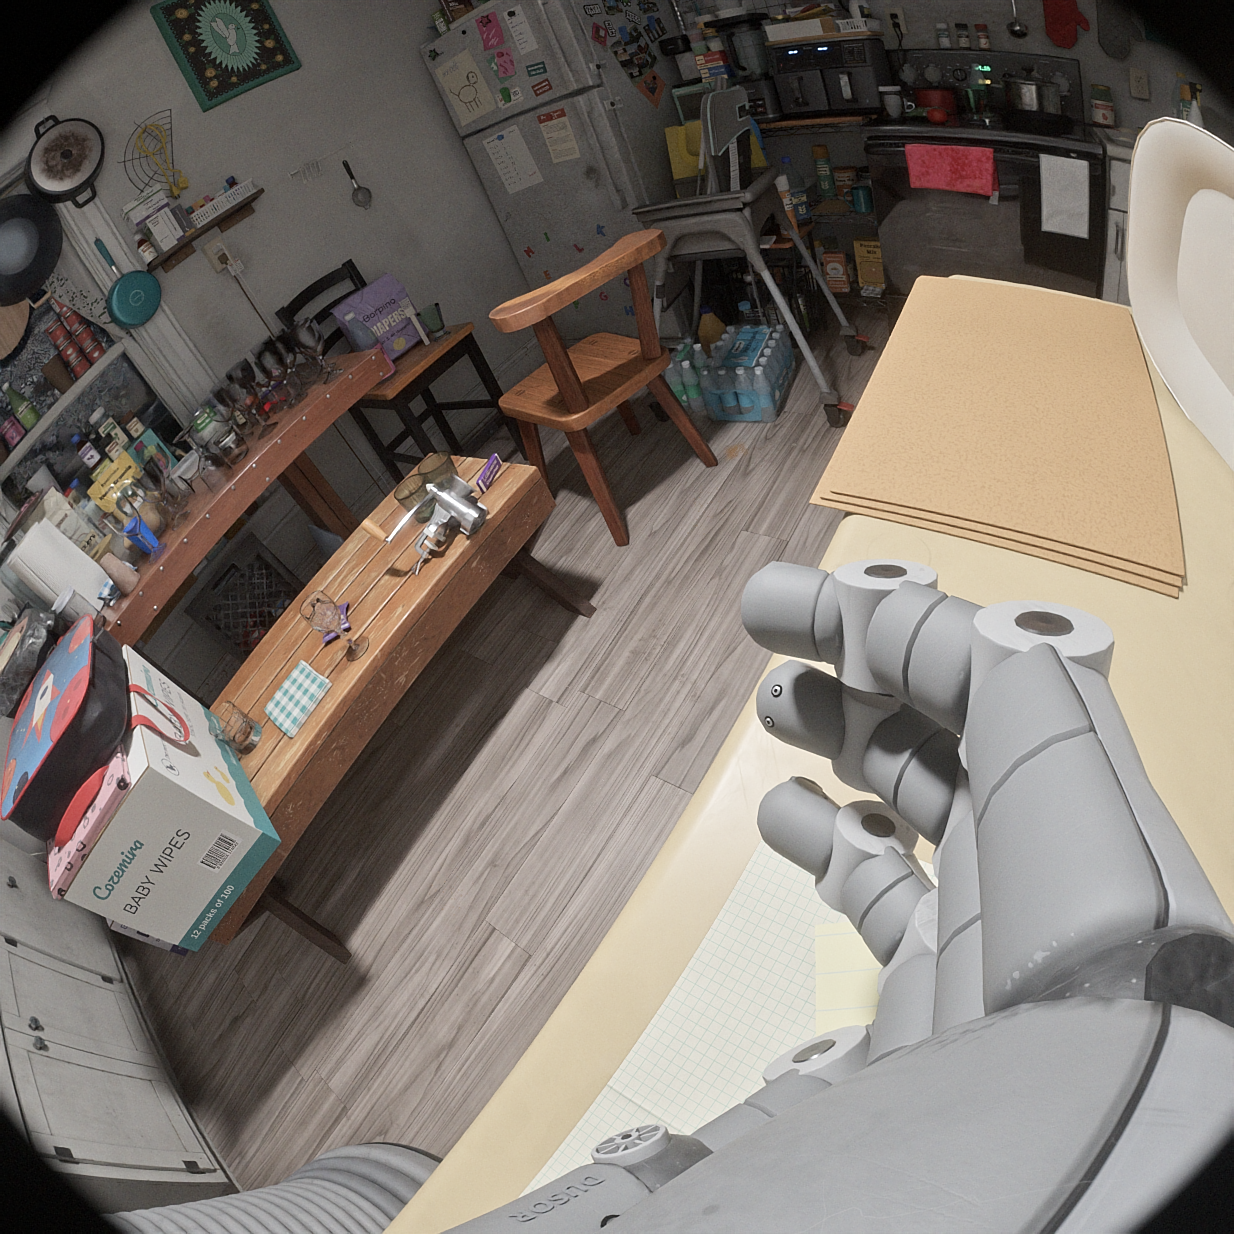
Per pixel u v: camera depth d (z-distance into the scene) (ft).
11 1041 1.816
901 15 3.873
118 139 2.983
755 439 6.224
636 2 4.634
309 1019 3.634
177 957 4.291
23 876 3.576
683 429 5.810
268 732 3.474
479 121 5.799
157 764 2.238
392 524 4.475
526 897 3.906
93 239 3.316
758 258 4.834
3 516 3.582
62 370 3.731
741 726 0.953
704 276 7.189
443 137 6.102
